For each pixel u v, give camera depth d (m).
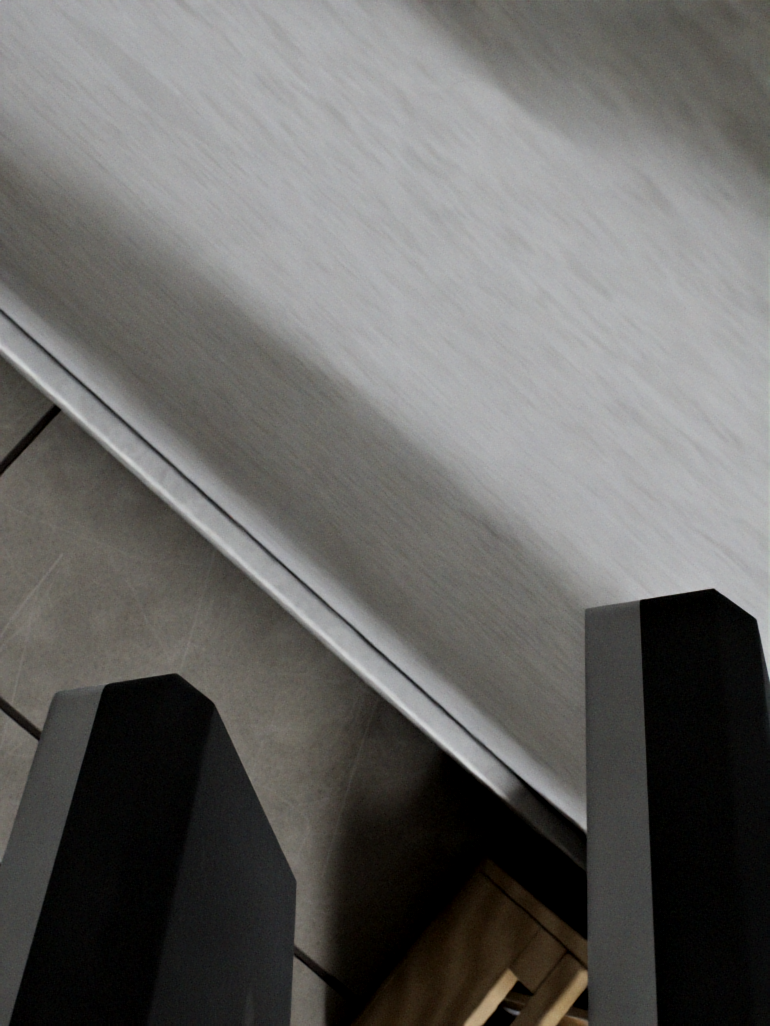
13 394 1.088
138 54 0.239
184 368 0.534
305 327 0.320
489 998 1.055
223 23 0.197
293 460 0.524
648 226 0.153
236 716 1.132
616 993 0.092
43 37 0.276
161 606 1.117
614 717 0.107
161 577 1.116
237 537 1.033
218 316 0.390
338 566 0.741
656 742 0.104
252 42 0.195
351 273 0.255
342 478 0.471
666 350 0.178
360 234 0.232
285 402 0.428
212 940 0.112
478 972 1.079
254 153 0.237
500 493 0.315
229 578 1.126
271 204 0.256
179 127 0.258
